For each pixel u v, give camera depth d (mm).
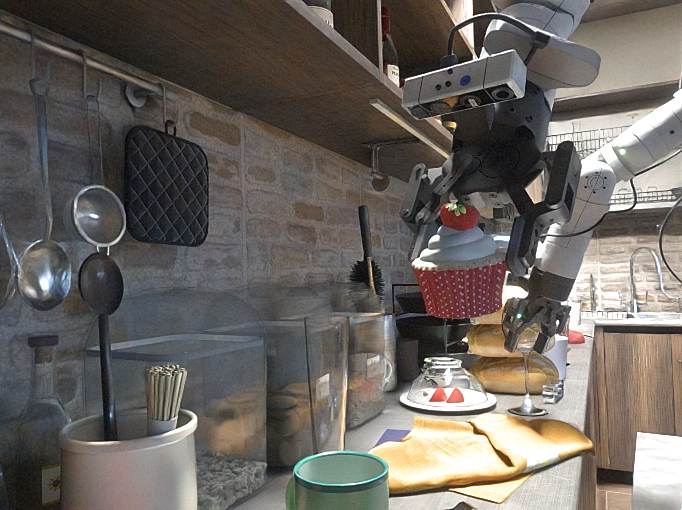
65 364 720
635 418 2828
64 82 731
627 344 2851
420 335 1491
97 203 705
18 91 674
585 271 3493
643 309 3347
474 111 409
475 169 433
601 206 895
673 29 3310
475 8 2044
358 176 1624
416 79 417
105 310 583
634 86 3141
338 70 865
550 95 447
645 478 920
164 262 884
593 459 2332
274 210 1197
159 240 774
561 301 951
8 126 663
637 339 2831
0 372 643
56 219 716
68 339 718
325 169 1423
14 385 653
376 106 1029
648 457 1019
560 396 1187
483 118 409
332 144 1361
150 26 697
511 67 365
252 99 997
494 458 806
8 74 663
